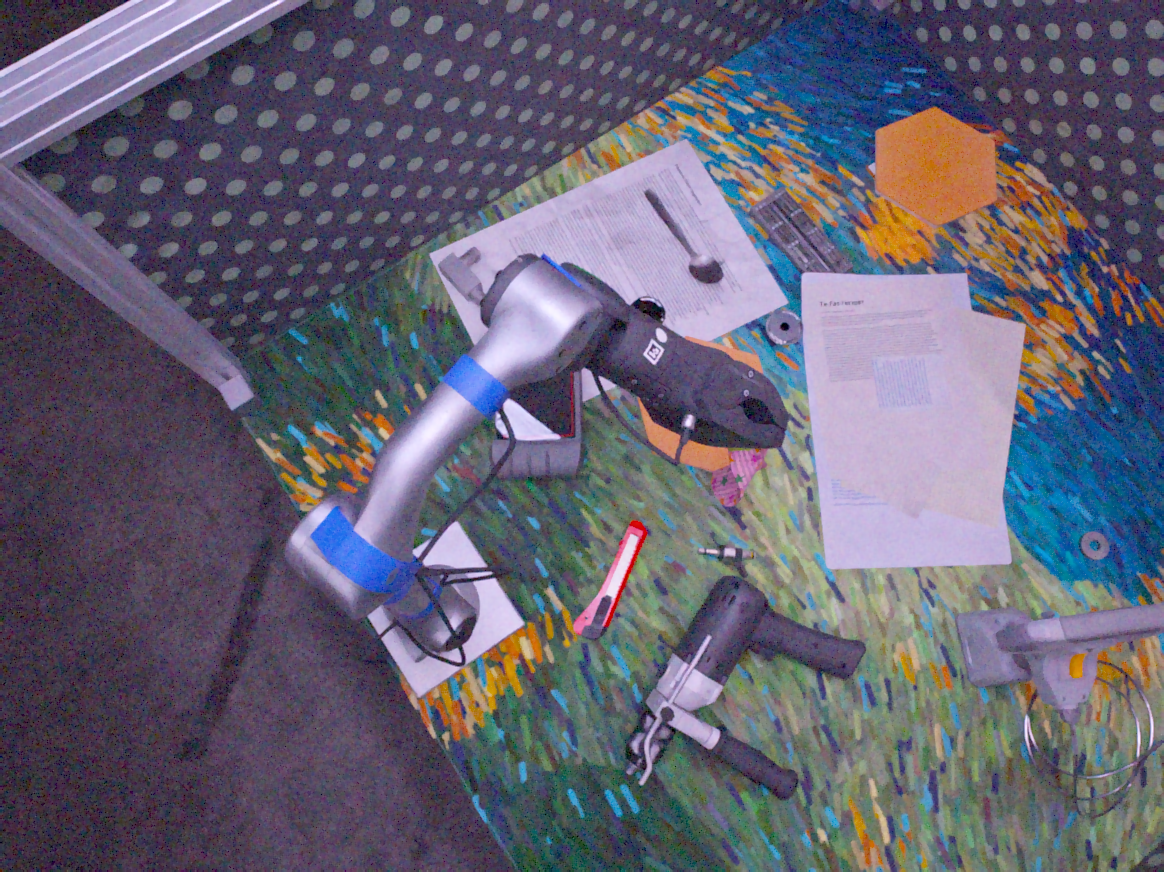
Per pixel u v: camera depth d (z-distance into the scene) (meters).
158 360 1.908
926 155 1.220
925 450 1.109
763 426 0.757
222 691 1.712
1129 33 0.986
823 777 1.003
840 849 0.982
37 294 1.957
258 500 1.818
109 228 0.817
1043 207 1.206
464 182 1.128
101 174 0.757
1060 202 1.208
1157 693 1.024
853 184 1.219
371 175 0.996
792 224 1.187
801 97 1.260
